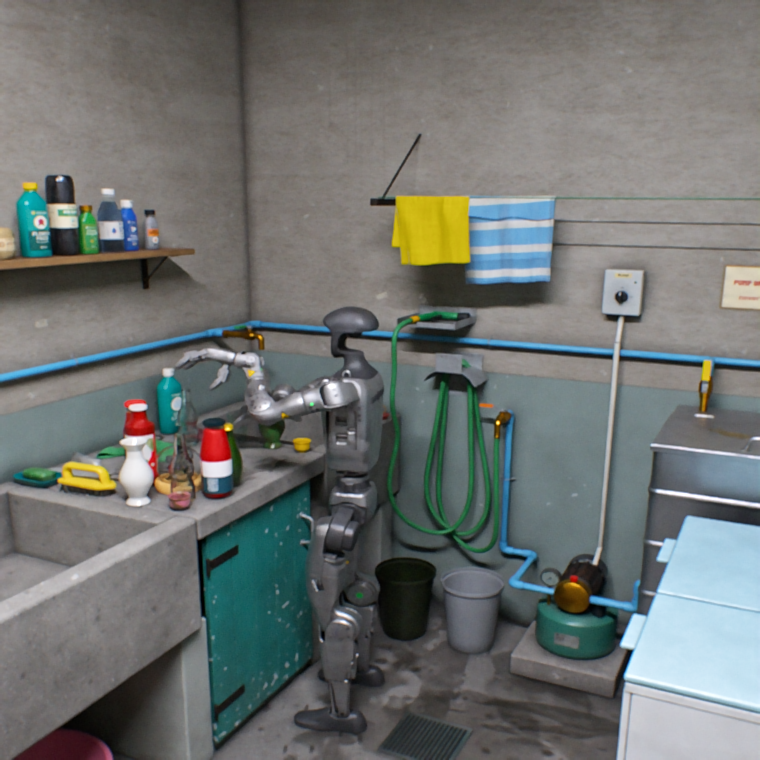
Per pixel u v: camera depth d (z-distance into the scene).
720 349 2.471
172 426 2.683
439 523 2.941
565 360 2.679
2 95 2.077
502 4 2.495
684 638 1.420
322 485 2.541
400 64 2.672
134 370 2.624
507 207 2.464
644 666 1.333
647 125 2.406
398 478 3.025
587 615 2.575
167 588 1.913
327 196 2.896
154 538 1.863
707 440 2.127
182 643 2.042
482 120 2.604
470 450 2.824
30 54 2.135
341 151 2.833
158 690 2.114
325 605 2.238
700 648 1.388
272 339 3.139
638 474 2.665
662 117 2.385
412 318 2.699
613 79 2.415
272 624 2.400
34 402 2.288
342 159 2.838
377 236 2.853
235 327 2.775
